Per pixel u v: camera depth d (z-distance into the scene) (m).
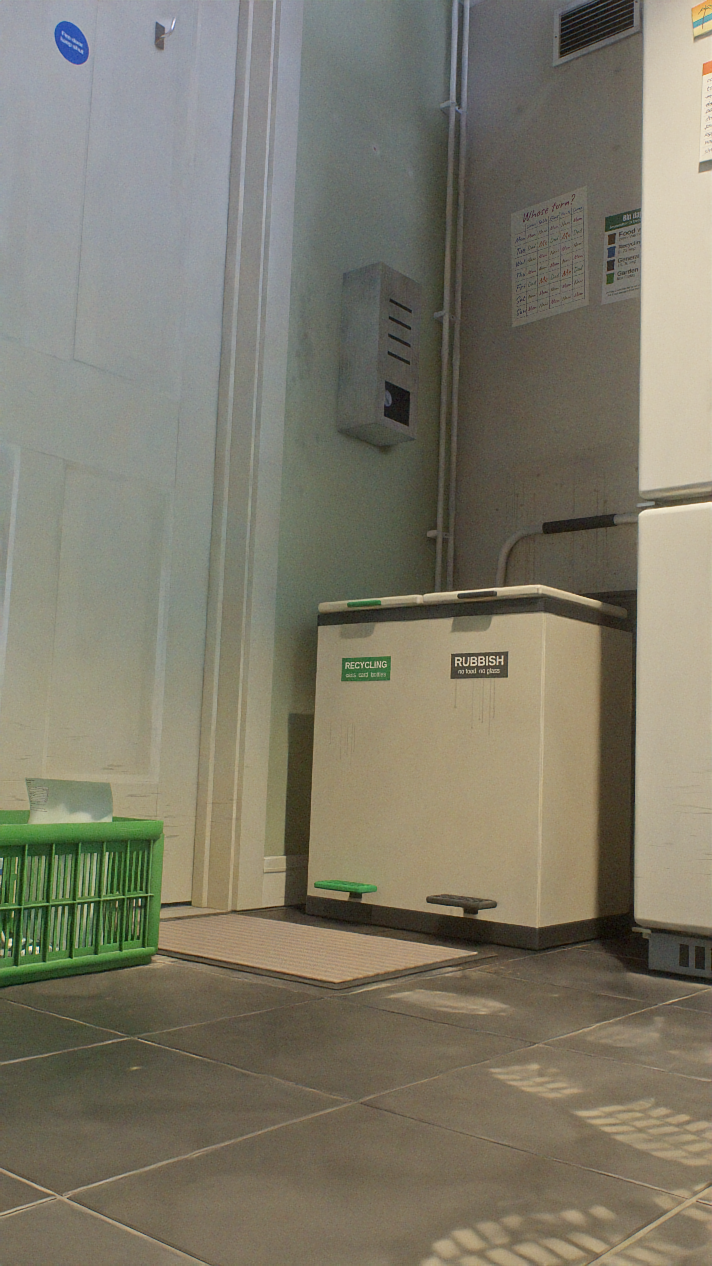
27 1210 0.720
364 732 2.102
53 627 1.998
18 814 1.753
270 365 2.294
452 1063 1.116
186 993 1.398
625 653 2.105
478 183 2.868
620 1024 1.317
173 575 2.214
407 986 1.495
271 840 2.260
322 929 1.932
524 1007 1.391
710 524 1.638
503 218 2.805
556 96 2.742
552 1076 1.082
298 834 2.321
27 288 1.988
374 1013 1.325
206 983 1.464
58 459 2.019
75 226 2.069
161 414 2.209
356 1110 0.952
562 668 1.922
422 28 2.789
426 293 2.754
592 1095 1.024
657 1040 1.244
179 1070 1.055
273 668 2.285
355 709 2.122
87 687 2.050
